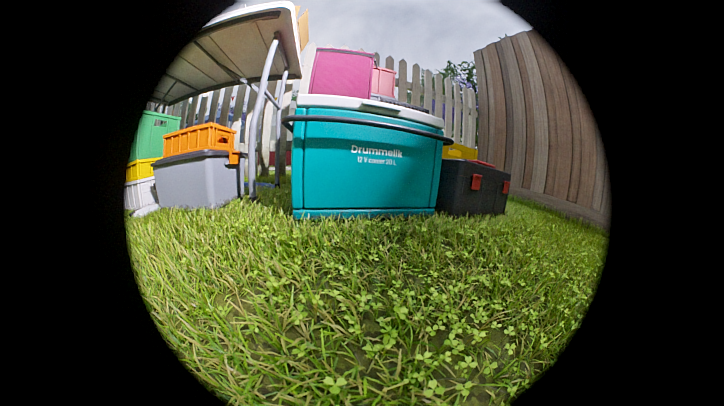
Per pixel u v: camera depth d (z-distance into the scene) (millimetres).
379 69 593
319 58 285
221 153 350
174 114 488
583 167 364
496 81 906
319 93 318
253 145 407
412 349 100
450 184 468
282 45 383
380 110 336
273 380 57
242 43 291
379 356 95
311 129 309
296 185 334
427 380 66
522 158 874
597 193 272
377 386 67
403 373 73
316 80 305
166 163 233
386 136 358
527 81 611
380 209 410
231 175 448
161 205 257
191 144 292
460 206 451
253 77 598
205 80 415
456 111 1151
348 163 353
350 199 378
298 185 335
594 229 283
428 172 416
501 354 71
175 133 242
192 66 241
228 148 443
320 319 125
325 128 317
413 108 410
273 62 507
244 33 240
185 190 293
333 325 110
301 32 460
